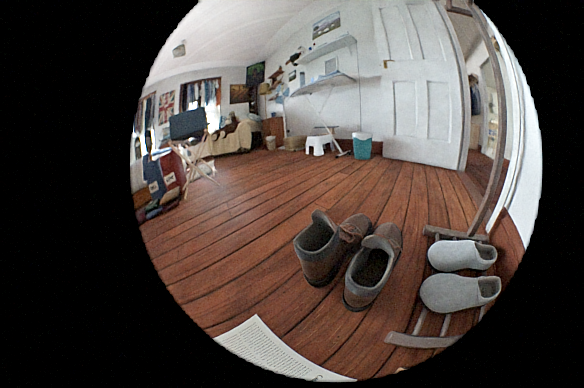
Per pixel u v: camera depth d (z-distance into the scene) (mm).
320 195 690
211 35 596
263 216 505
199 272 130
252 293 172
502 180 434
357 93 1442
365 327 116
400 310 138
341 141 1774
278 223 472
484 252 120
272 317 124
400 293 184
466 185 577
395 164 1102
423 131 973
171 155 406
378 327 110
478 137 1584
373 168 1052
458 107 675
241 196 656
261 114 3176
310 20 1358
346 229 331
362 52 1201
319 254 195
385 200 603
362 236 350
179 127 383
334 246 228
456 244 190
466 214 355
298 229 448
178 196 418
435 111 852
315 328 118
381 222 462
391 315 132
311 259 189
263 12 811
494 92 1439
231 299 121
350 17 1036
